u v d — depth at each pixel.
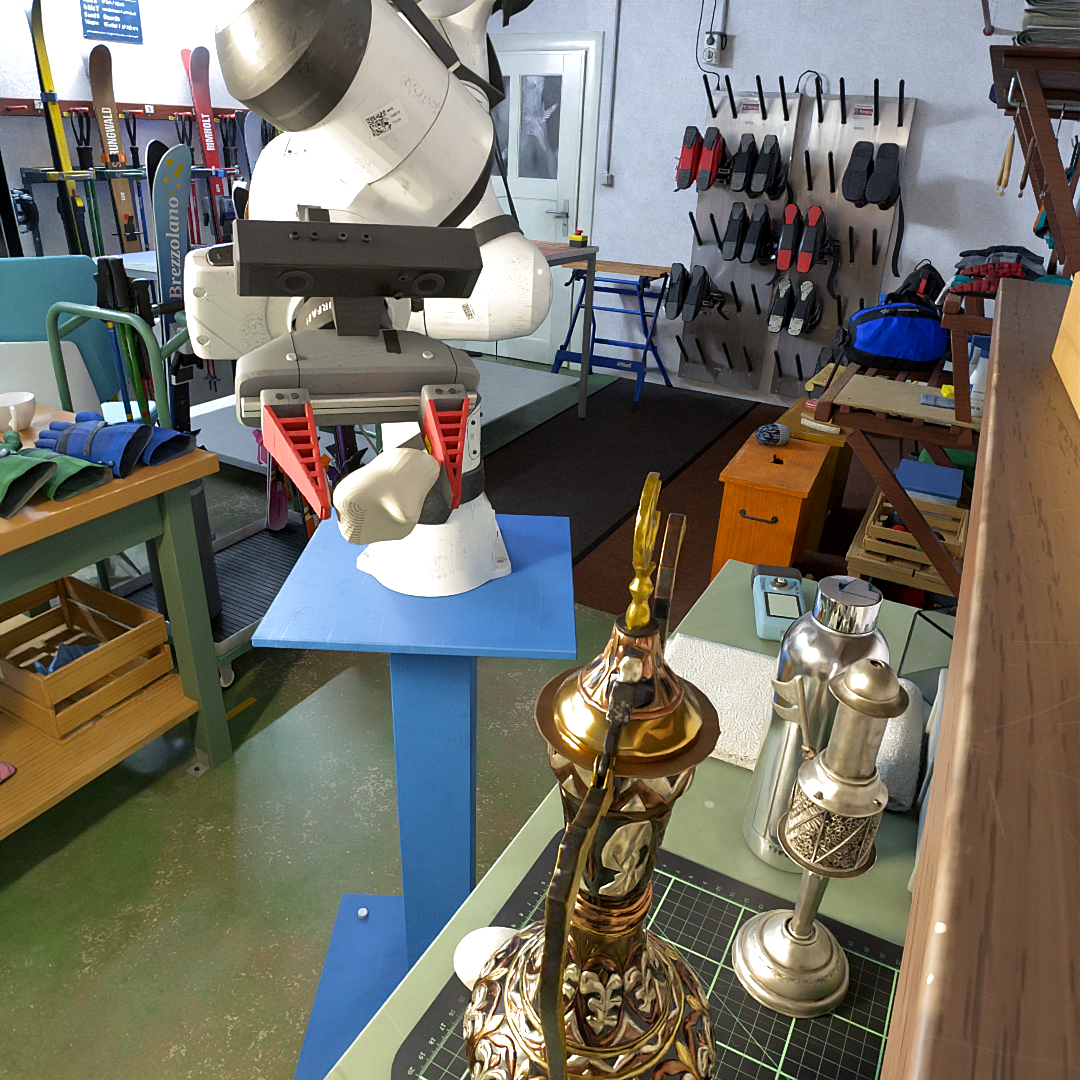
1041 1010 0.083
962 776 0.117
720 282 4.712
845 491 3.626
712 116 4.386
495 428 4.225
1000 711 0.131
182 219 1.933
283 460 0.402
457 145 0.483
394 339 0.447
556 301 5.292
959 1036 0.080
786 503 2.436
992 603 0.165
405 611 0.890
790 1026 0.454
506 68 4.868
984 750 0.122
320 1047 1.272
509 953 0.346
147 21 3.465
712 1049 0.322
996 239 4.005
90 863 1.591
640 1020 0.305
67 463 1.384
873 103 3.995
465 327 0.815
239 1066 1.246
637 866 0.274
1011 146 1.952
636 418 4.480
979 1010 0.083
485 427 4.233
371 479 0.377
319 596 0.910
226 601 2.265
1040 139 1.710
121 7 3.341
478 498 0.926
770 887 0.549
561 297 5.265
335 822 1.734
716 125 4.398
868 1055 0.438
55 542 1.394
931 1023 0.082
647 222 4.847
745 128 4.332
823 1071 0.430
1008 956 0.089
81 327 2.124
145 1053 1.252
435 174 0.486
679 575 2.828
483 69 0.807
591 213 4.978
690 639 0.791
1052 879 0.099
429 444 0.433
